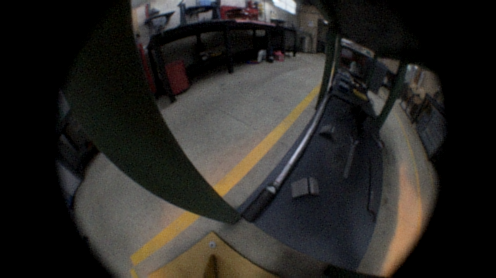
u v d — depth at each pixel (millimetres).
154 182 80
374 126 522
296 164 409
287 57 2695
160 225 372
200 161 663
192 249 307
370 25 149
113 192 413
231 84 1363
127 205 389
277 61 2236
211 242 344
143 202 442
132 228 292
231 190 546
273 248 339
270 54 2075
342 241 184
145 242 265
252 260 301
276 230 263
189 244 335
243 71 1717
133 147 55
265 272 242
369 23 139
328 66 640
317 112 611
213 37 1842
